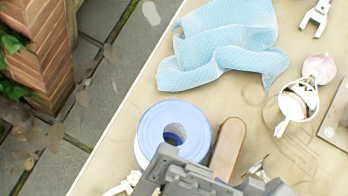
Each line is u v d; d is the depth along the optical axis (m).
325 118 1.047
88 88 1.912
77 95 1.899
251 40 1.069
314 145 1.042
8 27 1.214
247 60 1.023
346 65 1.086
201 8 1.063
